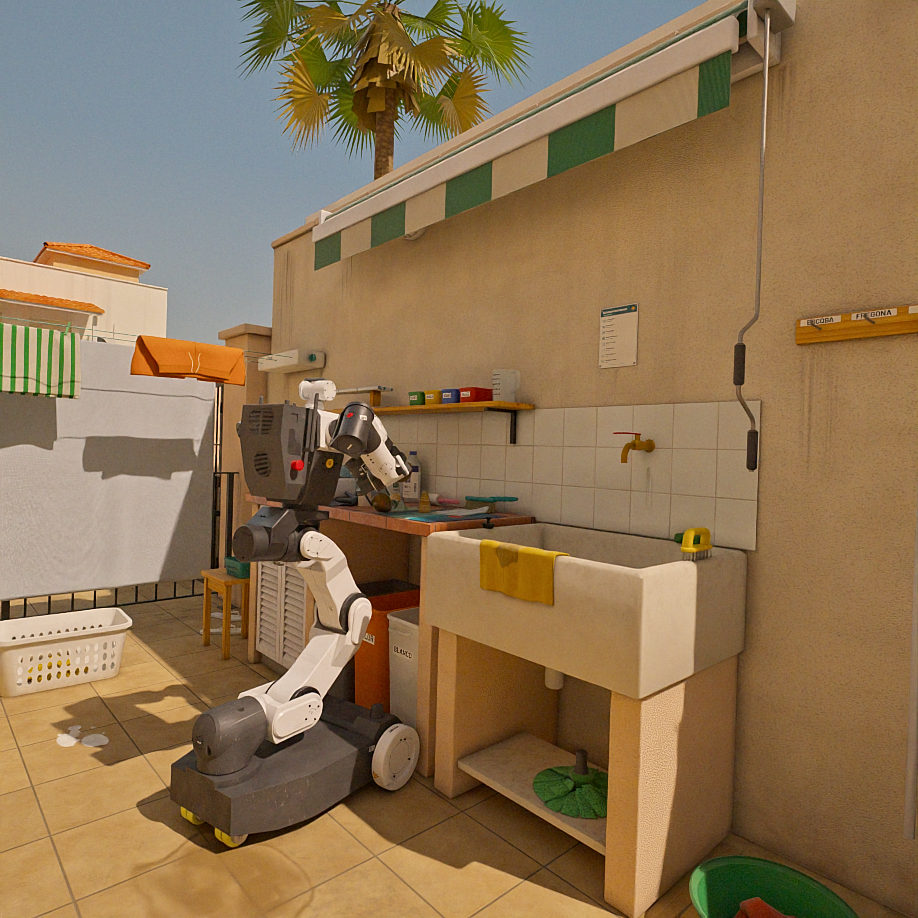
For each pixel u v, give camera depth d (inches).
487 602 70.75
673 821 62.82
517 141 88.37
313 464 74.54
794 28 69.27
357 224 120.52
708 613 65.17
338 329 141.23
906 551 60.68
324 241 129.97
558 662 62.98
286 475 72.14
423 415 117.04
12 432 119.63
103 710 100.28
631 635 56.76
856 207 64.41
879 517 62.41
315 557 77.01
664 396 80.31
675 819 63.09
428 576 78.74
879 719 62.10
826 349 66.27
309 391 79.89
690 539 63.04
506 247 102.02
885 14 62.80
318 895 60.39
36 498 122.57
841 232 65.41
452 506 108.97
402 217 109.56
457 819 73.58
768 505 70.42
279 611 116.29
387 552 116.40
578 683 89.64
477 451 105.85
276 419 71.97
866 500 63.27
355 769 76.15
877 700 62.25
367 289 132.62
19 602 164.52
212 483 146.15
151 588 184.89
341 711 85.25
